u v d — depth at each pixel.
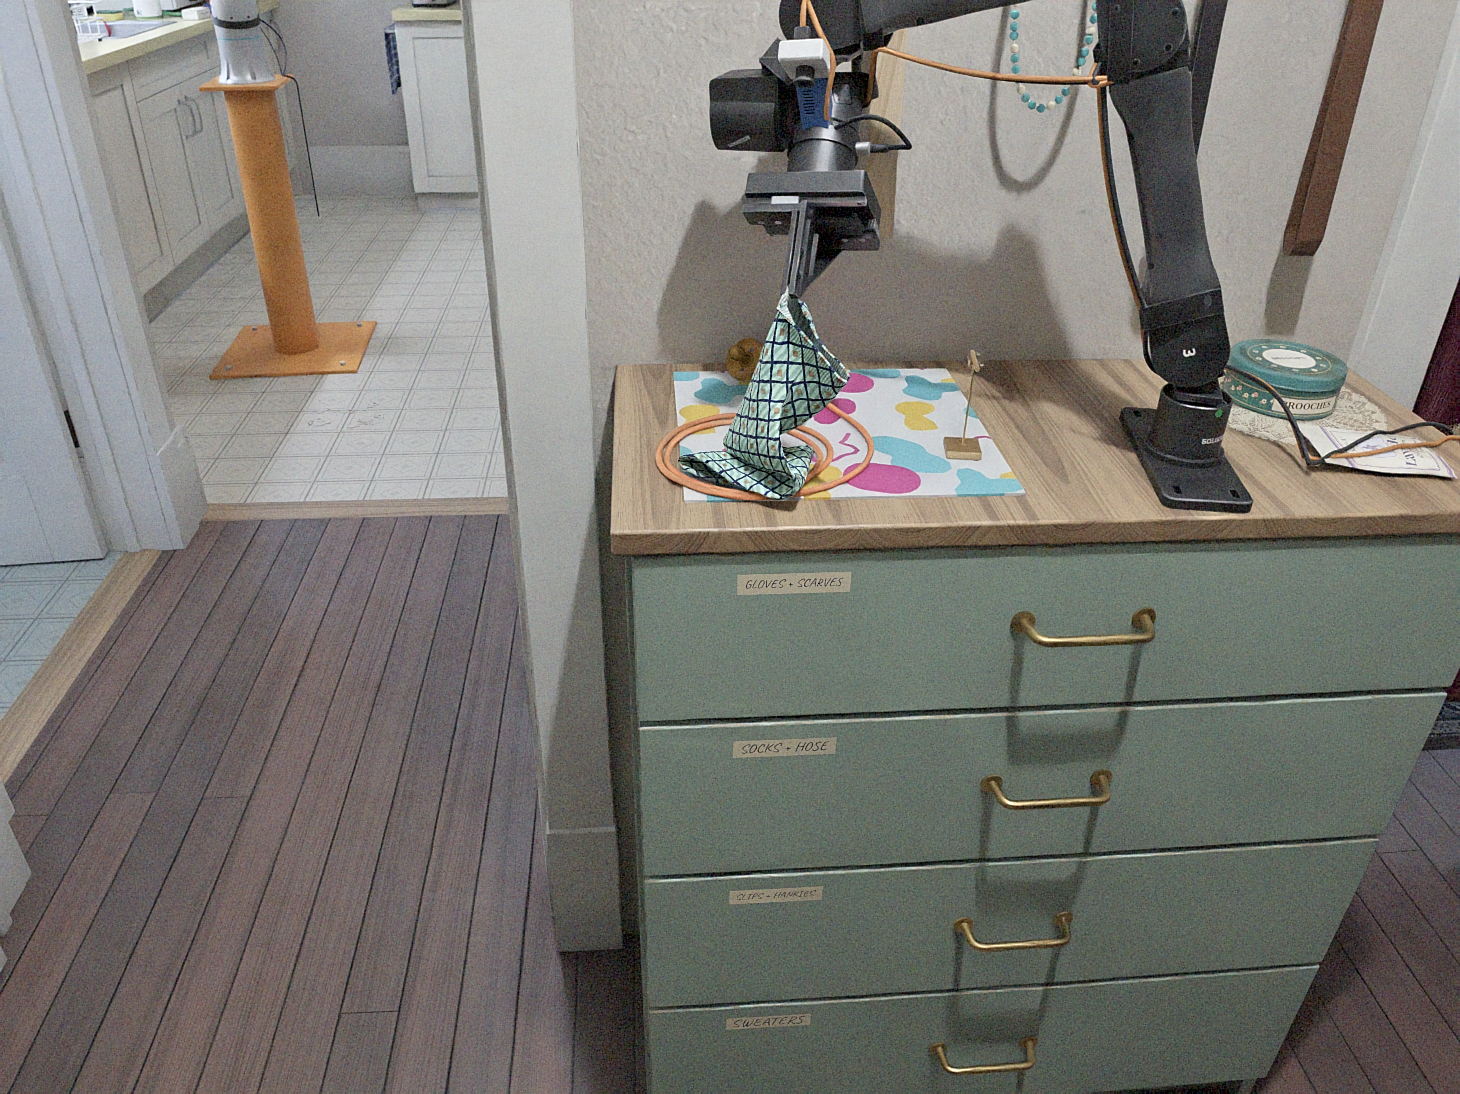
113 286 2.235
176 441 2.516
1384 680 1.019
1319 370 1.065
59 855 1.743
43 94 2.015
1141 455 0.982
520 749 1.988
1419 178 1.104
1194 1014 1.276
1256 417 1.071
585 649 1.333
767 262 1.120
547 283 1.093
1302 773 1.075
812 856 1.079
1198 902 1.167
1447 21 1.043
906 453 0.985
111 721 2.026
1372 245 1.160
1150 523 0.899
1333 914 1.199
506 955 1.604
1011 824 1.078
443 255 4.564
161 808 1.839
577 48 1.000
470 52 1.029
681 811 1.033
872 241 0.909
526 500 1.219
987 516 0.895
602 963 1.596
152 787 1.882
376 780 1.911
